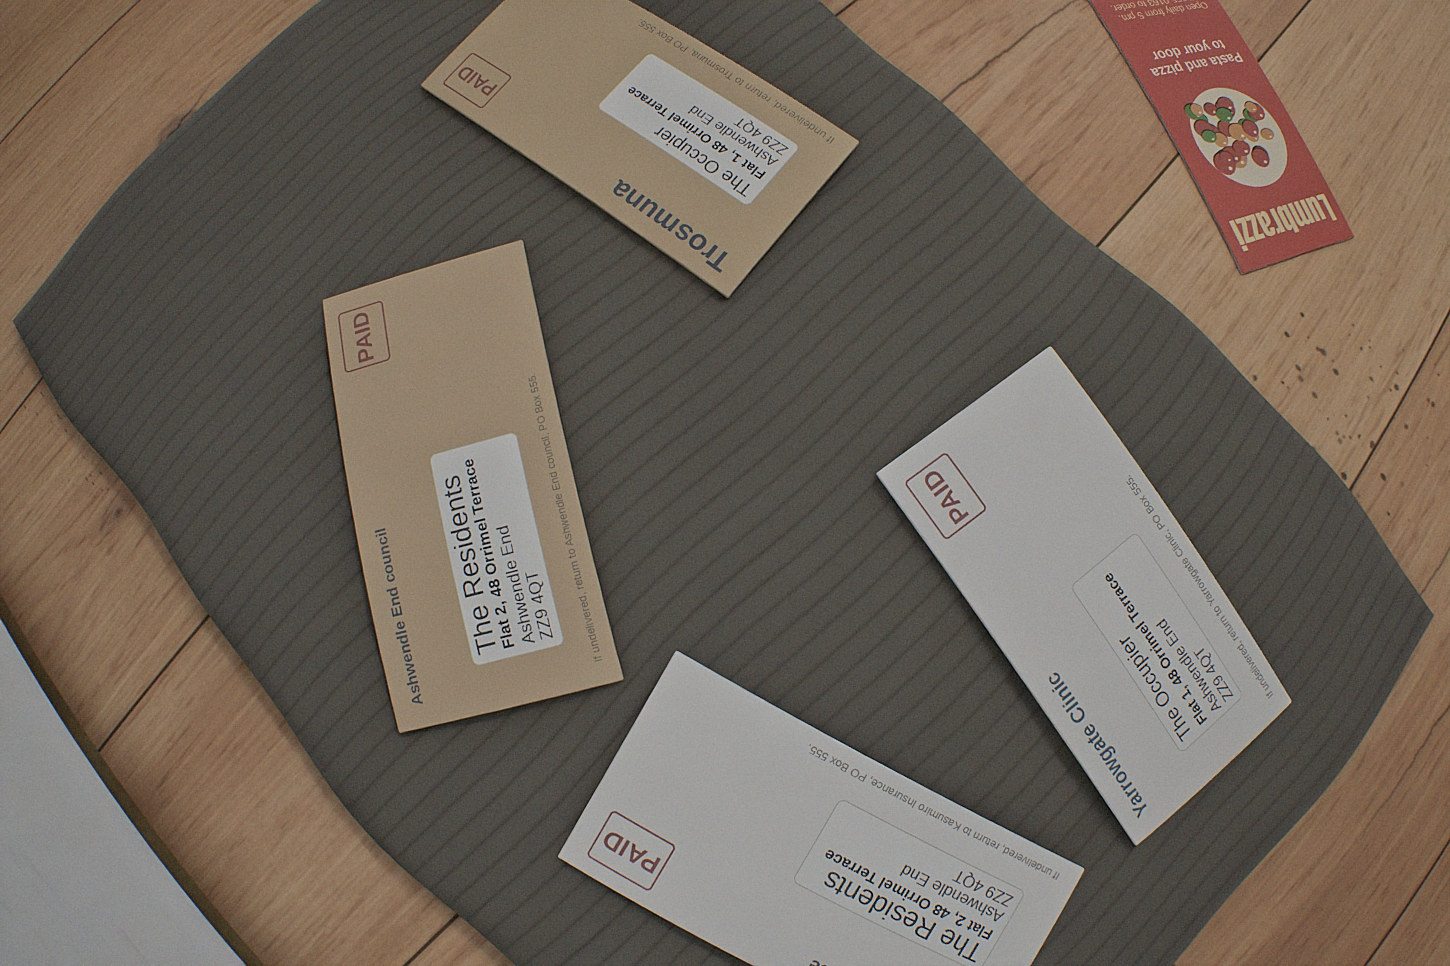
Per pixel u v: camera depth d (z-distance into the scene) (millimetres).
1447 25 447
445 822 350
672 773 353
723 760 355
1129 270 406
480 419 379
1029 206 400
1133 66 426
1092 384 388
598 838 347
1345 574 371
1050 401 381
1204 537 378
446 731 359
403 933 350
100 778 355
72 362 384
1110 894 347
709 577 373
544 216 401
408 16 418
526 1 416
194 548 368
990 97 422
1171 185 416
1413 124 430
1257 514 377
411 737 357
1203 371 387
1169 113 421
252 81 412
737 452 383
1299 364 400
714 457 382
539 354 385
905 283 397
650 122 404
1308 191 416
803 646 368
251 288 395
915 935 340
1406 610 368
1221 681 358
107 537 378
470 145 408
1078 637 363
